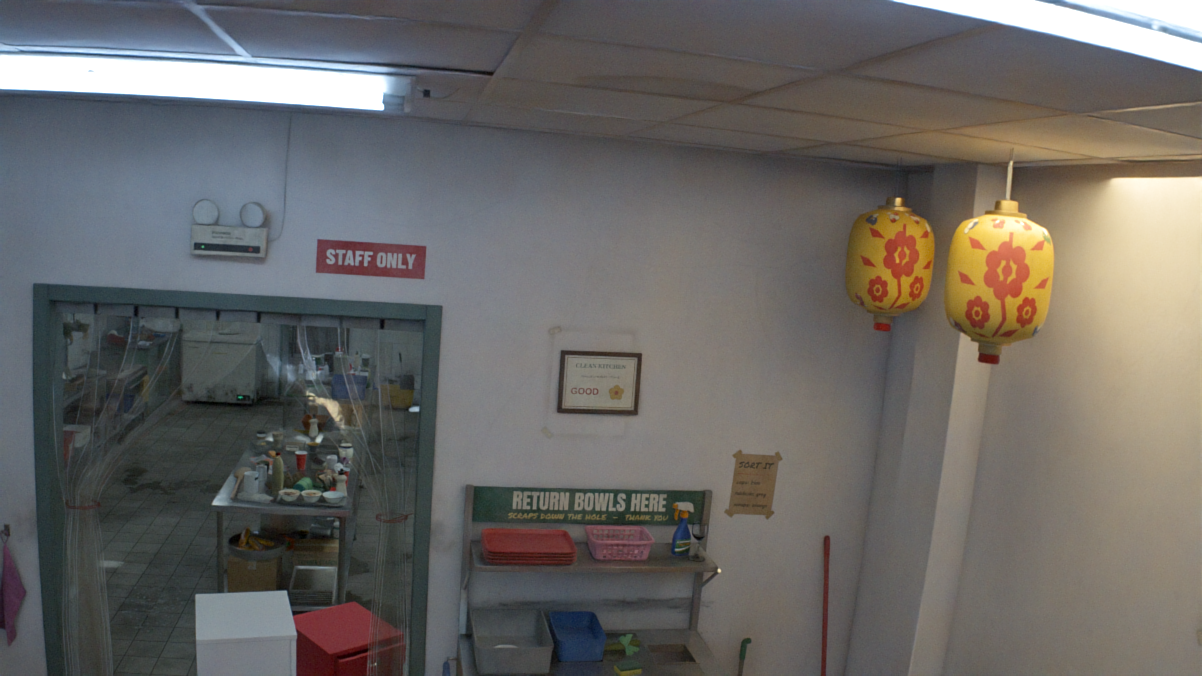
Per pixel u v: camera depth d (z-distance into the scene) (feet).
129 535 21.724
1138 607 8.209
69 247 10.923
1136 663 8.143
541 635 12.280
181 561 20.565
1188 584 7.623
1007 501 10.401
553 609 12.838
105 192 10.926
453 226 11.852
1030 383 10.133
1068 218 9.600
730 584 13.323
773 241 12.729
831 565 13.613
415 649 12.478
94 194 10.901
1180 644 7.629
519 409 12.351
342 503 17.692
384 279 11.771
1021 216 8.518
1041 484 9.823
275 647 10.339
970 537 11.065
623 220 12.277
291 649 10.418
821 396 13.193
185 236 11.202
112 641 16.341
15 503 11.185
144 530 22.184
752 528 13.265
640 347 12.562
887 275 10.444
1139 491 8.351
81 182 10.847
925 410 11.414
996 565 10.502
